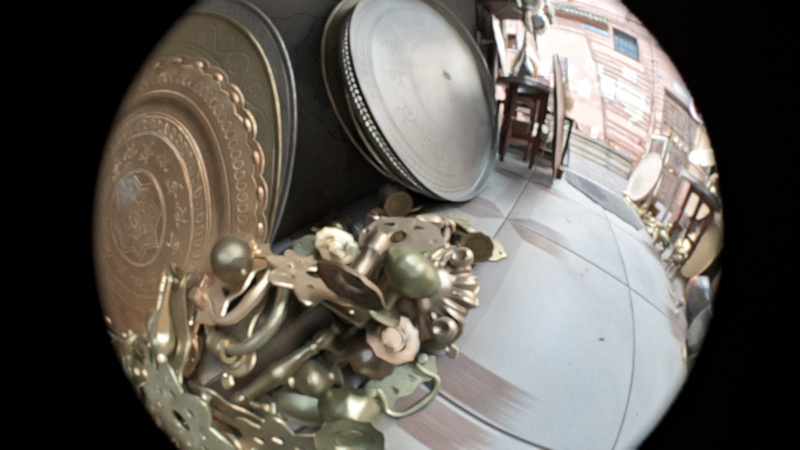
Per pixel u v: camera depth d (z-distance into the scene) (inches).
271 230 8.51
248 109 5.84
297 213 14.06
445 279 7.29
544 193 21.98
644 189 22.00
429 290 5.17
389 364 6.01
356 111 8.90
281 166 8.64
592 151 75.38
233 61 3.70
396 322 5.73
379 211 13.28
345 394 4.62
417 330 6.55
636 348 4.06
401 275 5.14
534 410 4.37
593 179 35.96
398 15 8.07
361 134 10.99
